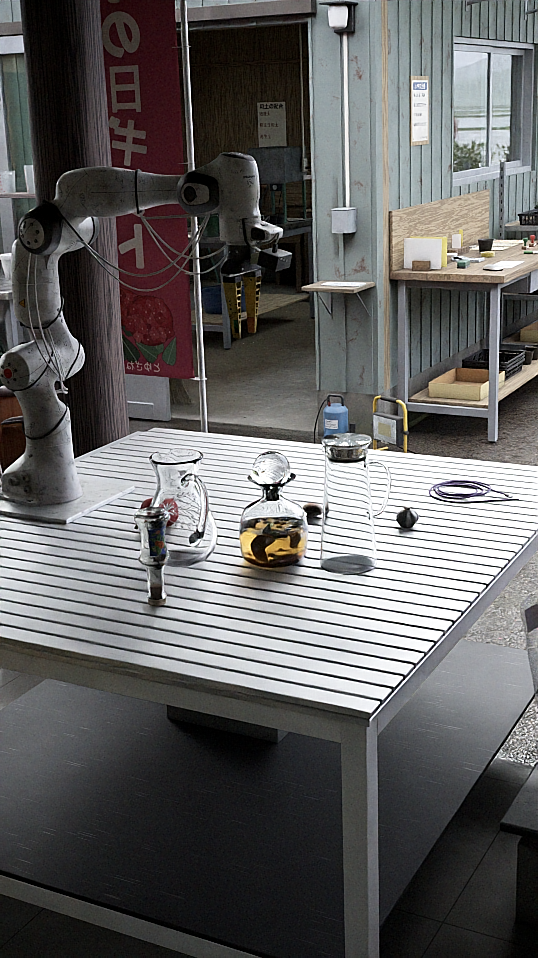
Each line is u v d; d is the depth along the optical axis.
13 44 6.657
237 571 2.528
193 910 2.291
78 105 3.769
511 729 2.913
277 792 2.676
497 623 4.076
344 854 2.028
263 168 9.497
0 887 2.448
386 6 5.826
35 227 2.712
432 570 2.496
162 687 2.113
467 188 7.075
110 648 2.185
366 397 6.271
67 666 2.203
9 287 6.484
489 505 2.883
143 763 2.814
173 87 4.146
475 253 6.811
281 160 9.408
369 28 5.751
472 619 2.389
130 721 3.011
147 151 4.260
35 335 2.941
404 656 2.113
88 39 3.752
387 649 2.142
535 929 2.570
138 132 4.257
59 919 2.655
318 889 2.340
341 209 5.948
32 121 3.830
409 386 6.600
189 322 4.361
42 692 3.178
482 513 2.829
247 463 3.302
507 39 7.420
